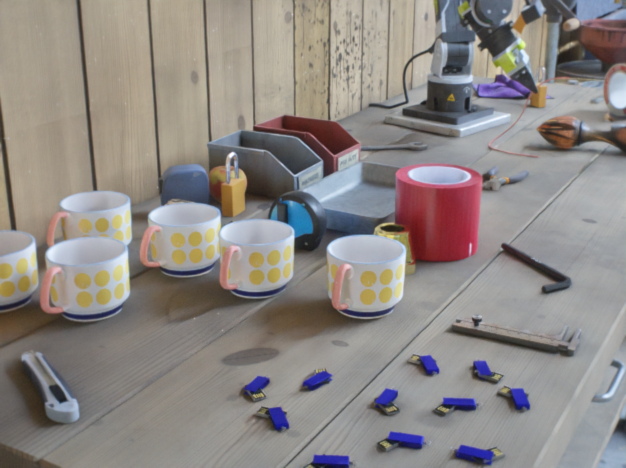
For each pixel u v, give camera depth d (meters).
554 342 0.941
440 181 1.230
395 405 0.828
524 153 1.679
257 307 1.039
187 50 1.443
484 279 1.117
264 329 0.983
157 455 0.759
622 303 1.051
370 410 0.828
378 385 0.870
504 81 2.238
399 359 0.920
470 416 0.819
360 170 1.487
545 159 1.641
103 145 1.308
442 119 1.835
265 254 1.026
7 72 1.130
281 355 0.927
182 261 1.095
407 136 1.797
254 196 1.427
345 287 0.990
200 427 0.800
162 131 1.422
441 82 1.843
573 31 3.617
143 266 1.151
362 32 1.981
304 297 1.063
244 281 1.038
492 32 1.651
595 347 0.947
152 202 1.396
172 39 1.405
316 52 1.814
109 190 1.336
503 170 1.572
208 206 1.151
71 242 1.035
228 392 0.857
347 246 1.052
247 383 0.873
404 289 1.087
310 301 1.053
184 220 1.167
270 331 0.979
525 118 1.952
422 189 1.142
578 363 0.914
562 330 0.972
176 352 0.932
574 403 0.852
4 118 1.139
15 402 0.838
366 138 1.781
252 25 1.597
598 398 1.039
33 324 0.992
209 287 1.090
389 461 0.752
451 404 0.827
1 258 0.990
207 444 0.775
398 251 1.032
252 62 1.619
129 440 0.780
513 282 1.108
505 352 0.935
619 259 1.181
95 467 0.742
